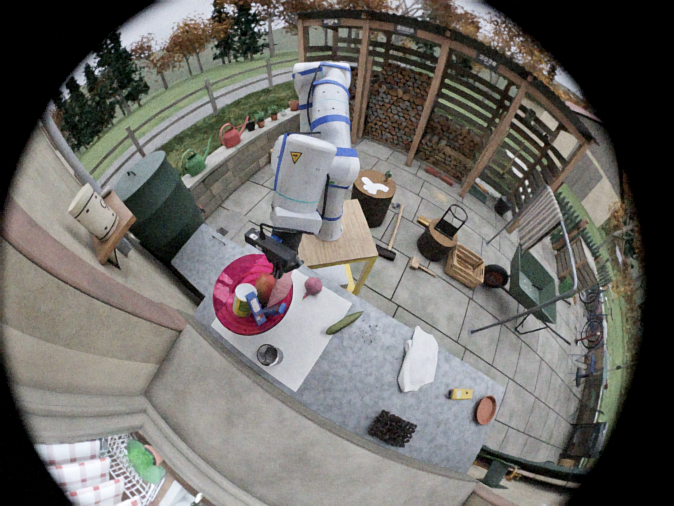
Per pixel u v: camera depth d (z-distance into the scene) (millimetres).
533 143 1200
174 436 383
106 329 265
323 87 367
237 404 464
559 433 858
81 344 198
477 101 1398
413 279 1800
